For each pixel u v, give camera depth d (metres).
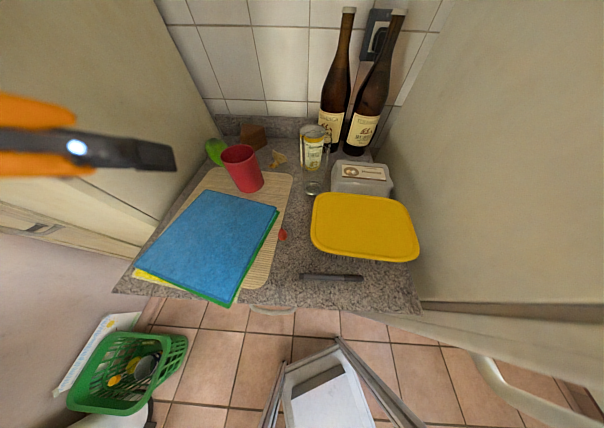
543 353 0.141
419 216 0.314
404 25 0.318
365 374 0.462
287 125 0.495
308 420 0.567
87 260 0.648
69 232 0.412
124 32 0.257
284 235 0.288
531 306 0.158
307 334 0.909
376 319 0.474
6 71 0.157
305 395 0.604
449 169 0.251
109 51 0.240
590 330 0.119
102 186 0.244
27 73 0.170
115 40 0.246
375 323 0.946
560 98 0.139
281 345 0.877
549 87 0.146
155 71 0.313
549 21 0.147
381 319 0.442
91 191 0.233
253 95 0.449
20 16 0.162
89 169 0.100
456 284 0.229
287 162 0.456
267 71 0.398
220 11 0.314
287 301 0.244
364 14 0.308
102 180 0.243
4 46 0.155
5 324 0.465
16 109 0.073
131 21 0.265
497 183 0.185
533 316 0.156
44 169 0.083
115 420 0.599
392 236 0.247
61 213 0.315
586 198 0.124
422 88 0.325
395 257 0.225
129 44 0.265
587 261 0.122
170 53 0.343
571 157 0.132
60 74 0.194
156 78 0.316
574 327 0.126
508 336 0.167
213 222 0.315
